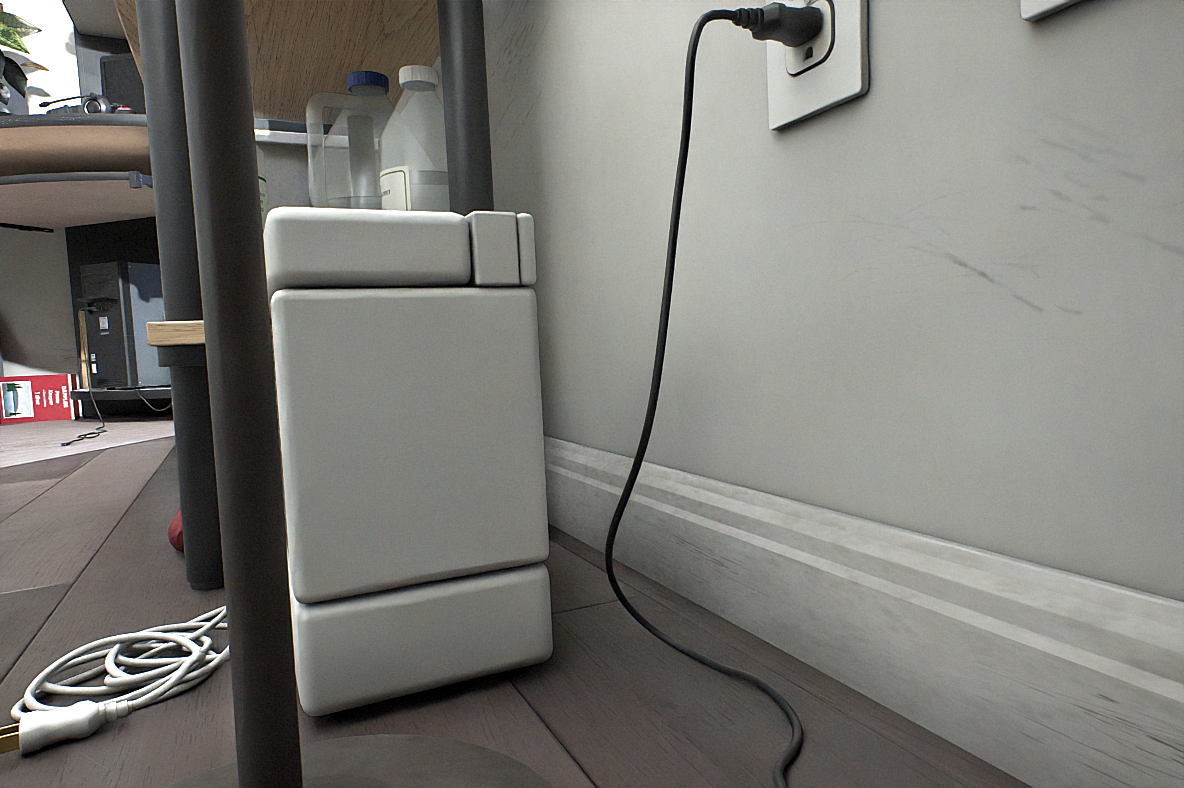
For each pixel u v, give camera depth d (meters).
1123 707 0.266
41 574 0.670
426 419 0.380
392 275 0.371
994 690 0.311
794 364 0.427
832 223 0.392
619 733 0.352
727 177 0.472
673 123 0.524
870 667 0.374
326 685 0.365
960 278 0.326
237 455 0.222
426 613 0.384
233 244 0.218
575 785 0.313
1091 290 0.277
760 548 0.448
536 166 0.760
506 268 0.394
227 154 0.217
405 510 0.377
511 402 0.399
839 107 0.383
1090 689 0.276
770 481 0.454
